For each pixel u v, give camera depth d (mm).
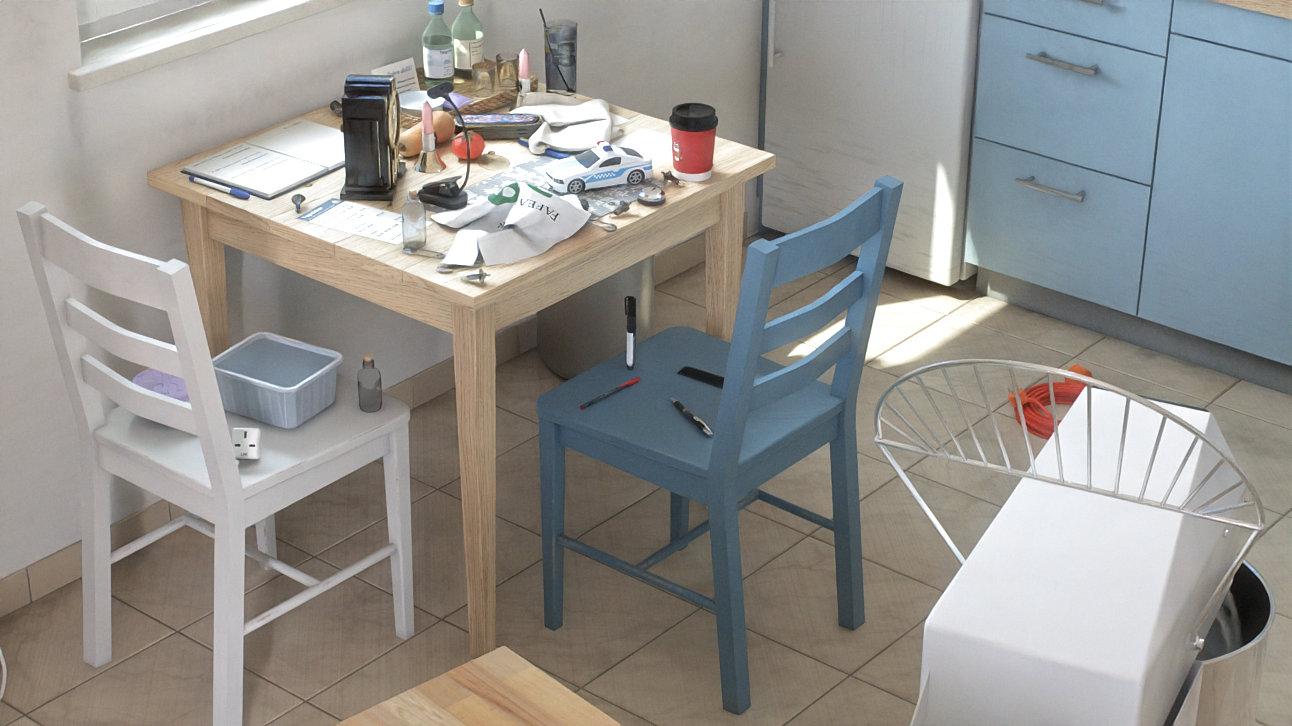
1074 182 5161
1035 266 5307
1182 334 5197
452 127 4306
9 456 4167
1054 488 3156
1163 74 4925
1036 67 5120
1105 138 5071
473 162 4244
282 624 4247
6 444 4154
